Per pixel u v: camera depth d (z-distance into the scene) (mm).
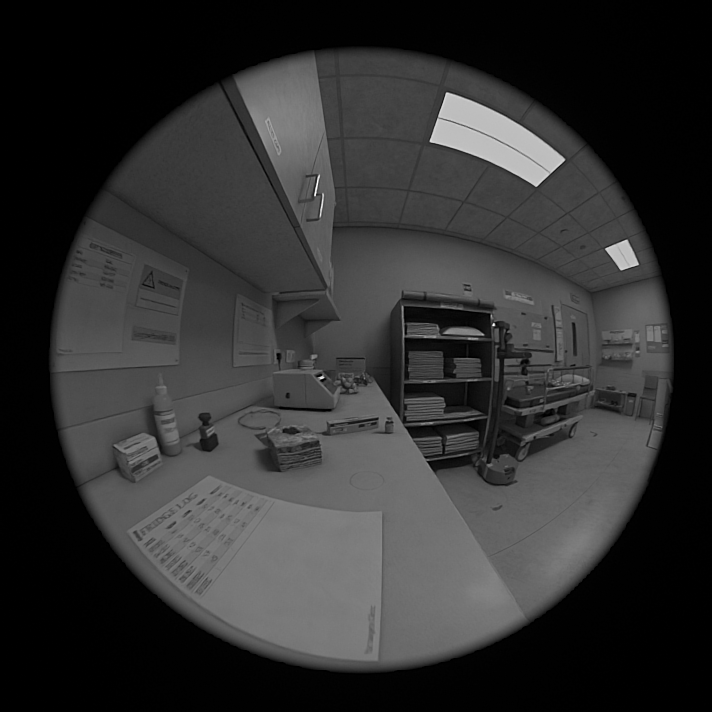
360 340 2091
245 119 74
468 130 505
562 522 442
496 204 1247
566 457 1125
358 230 2068
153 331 271
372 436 502
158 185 99
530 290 2104
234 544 115
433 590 78
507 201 1135
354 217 1872
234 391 634
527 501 844
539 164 476
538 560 295
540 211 1028
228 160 142
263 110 80
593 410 1923
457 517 181
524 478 1139
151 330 264
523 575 259
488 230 1746
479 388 1783
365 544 152
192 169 119
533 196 884
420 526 178
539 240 1521
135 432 186
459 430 1718
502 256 2091
